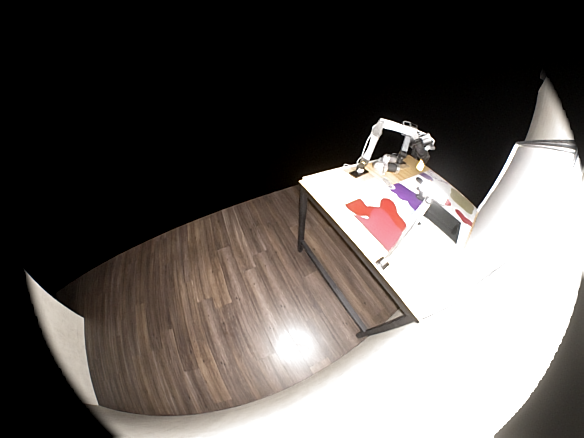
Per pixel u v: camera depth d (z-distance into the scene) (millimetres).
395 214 981
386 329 795
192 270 1522
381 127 916
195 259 1615
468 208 1133
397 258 762
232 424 389
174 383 720
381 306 1396
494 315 183
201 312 1249
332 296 1471
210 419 469
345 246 1864
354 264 1711
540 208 126
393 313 1340
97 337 591
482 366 104
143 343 867
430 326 490
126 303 1071
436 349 309
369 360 646
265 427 329
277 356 1084
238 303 1364
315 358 1088
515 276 182
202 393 741
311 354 1111
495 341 121
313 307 1395
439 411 94
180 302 1269
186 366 874
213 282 1470
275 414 452
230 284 1480
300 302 1421
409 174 1384
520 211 258
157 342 934
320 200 1023
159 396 556
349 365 763
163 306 1196
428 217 806
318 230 2002
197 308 1267
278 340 1178
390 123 872
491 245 408
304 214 1358
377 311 1364
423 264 736
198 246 1731
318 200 1021
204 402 685
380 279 738
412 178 1336
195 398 686
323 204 999
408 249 800
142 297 1187
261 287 1493
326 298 1456
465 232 912
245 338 1159
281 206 2247
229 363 988
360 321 1118
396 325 705
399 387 268
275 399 704
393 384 303
